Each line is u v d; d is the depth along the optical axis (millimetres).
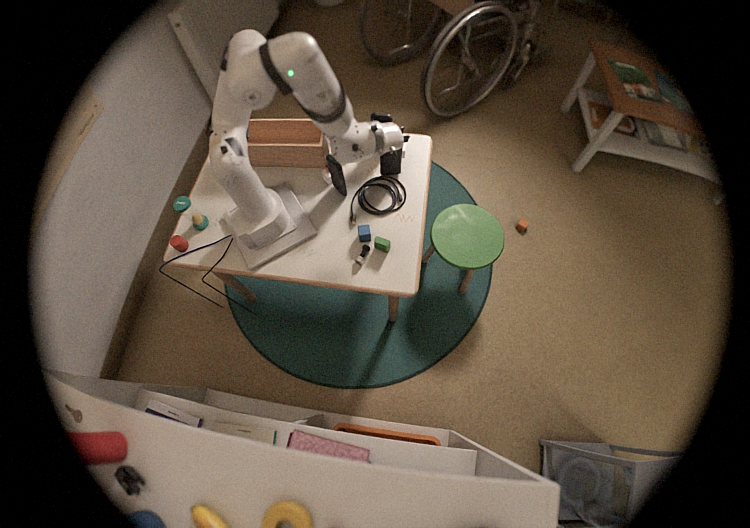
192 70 1412
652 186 1532
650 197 1504
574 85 1571
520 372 1199
